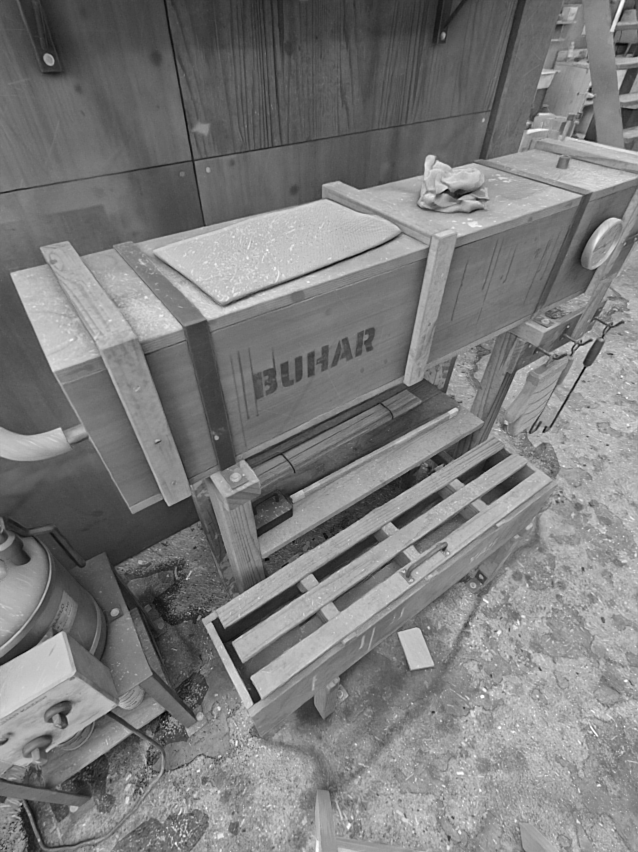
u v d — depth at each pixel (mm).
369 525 995
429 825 1089
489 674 1329
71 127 763
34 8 610
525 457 1941
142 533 1534
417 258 660
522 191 837
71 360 455
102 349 441
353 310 648
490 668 1341
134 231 923
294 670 783
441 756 1187
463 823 1092
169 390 542
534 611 1464
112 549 1494
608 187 858
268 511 986
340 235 662
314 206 746
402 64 1042
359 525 995
